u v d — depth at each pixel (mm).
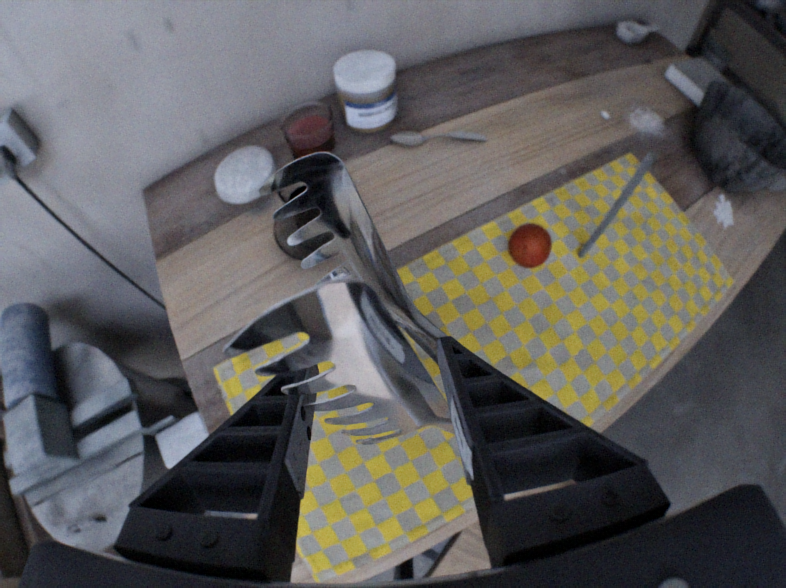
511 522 63
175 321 494
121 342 907
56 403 468
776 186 589
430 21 624
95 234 602
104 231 612
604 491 65
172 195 584
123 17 342
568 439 82
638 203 560
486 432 97
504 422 96
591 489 67
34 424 394
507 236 535
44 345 495
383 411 116
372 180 579
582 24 789
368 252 169
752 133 556
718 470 1091
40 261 548
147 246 716
